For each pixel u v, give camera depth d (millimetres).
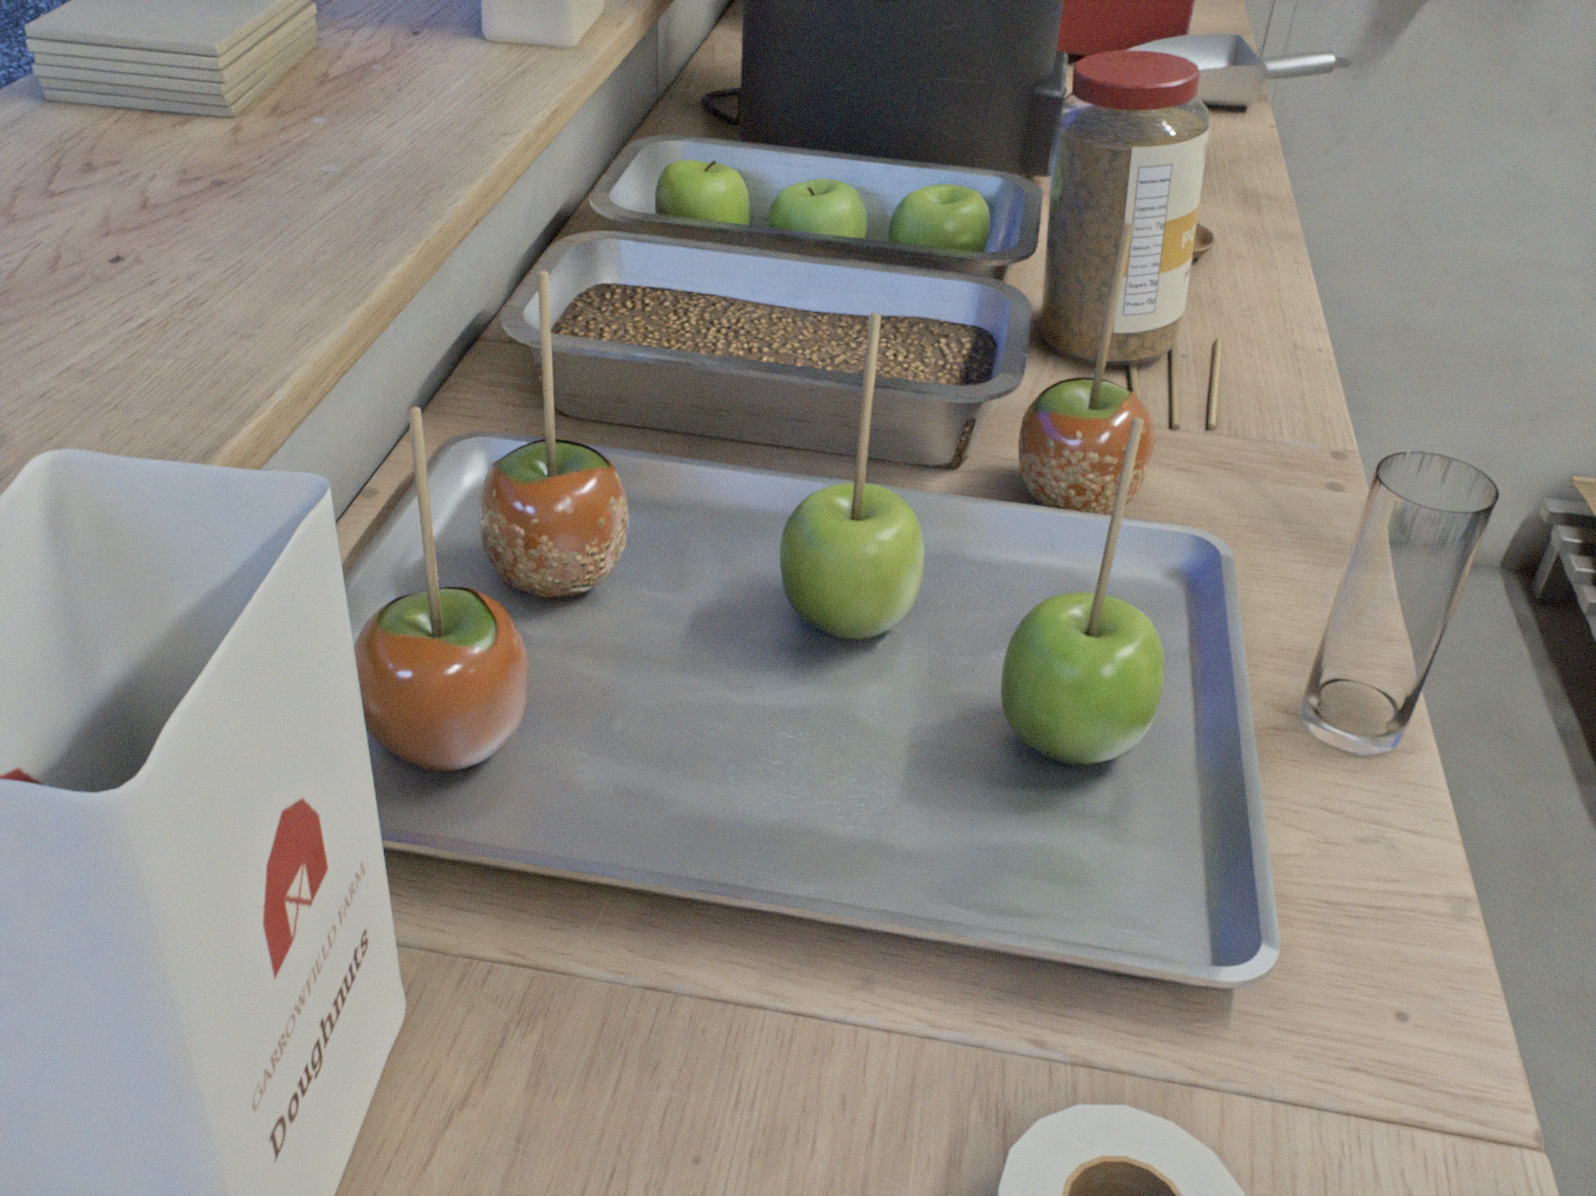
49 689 471
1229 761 712
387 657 656
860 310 1034
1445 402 2373
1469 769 2109
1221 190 1354
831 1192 538
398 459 918
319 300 798
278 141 978
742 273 1036
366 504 876
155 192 900
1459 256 2241
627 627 793
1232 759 709
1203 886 665
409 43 1156
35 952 378
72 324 761
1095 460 862
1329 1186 552
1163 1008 612
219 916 404
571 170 1235
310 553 441
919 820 689
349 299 801
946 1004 607
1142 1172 523
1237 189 1358
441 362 1003
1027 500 918
